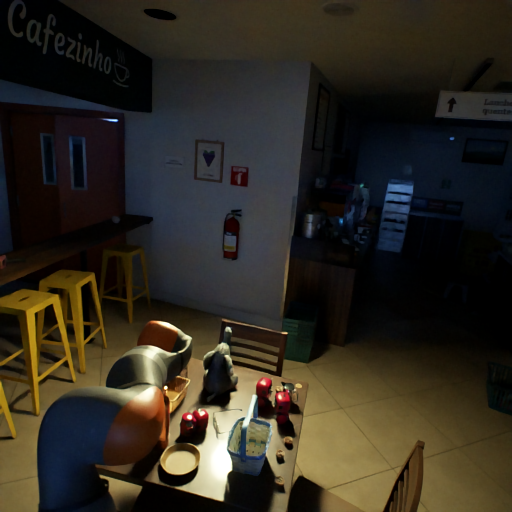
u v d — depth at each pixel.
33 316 2.449
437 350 3.972
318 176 4.504
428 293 5.736
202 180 3.975
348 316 3.762
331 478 2.261
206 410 1.662
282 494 1.288
